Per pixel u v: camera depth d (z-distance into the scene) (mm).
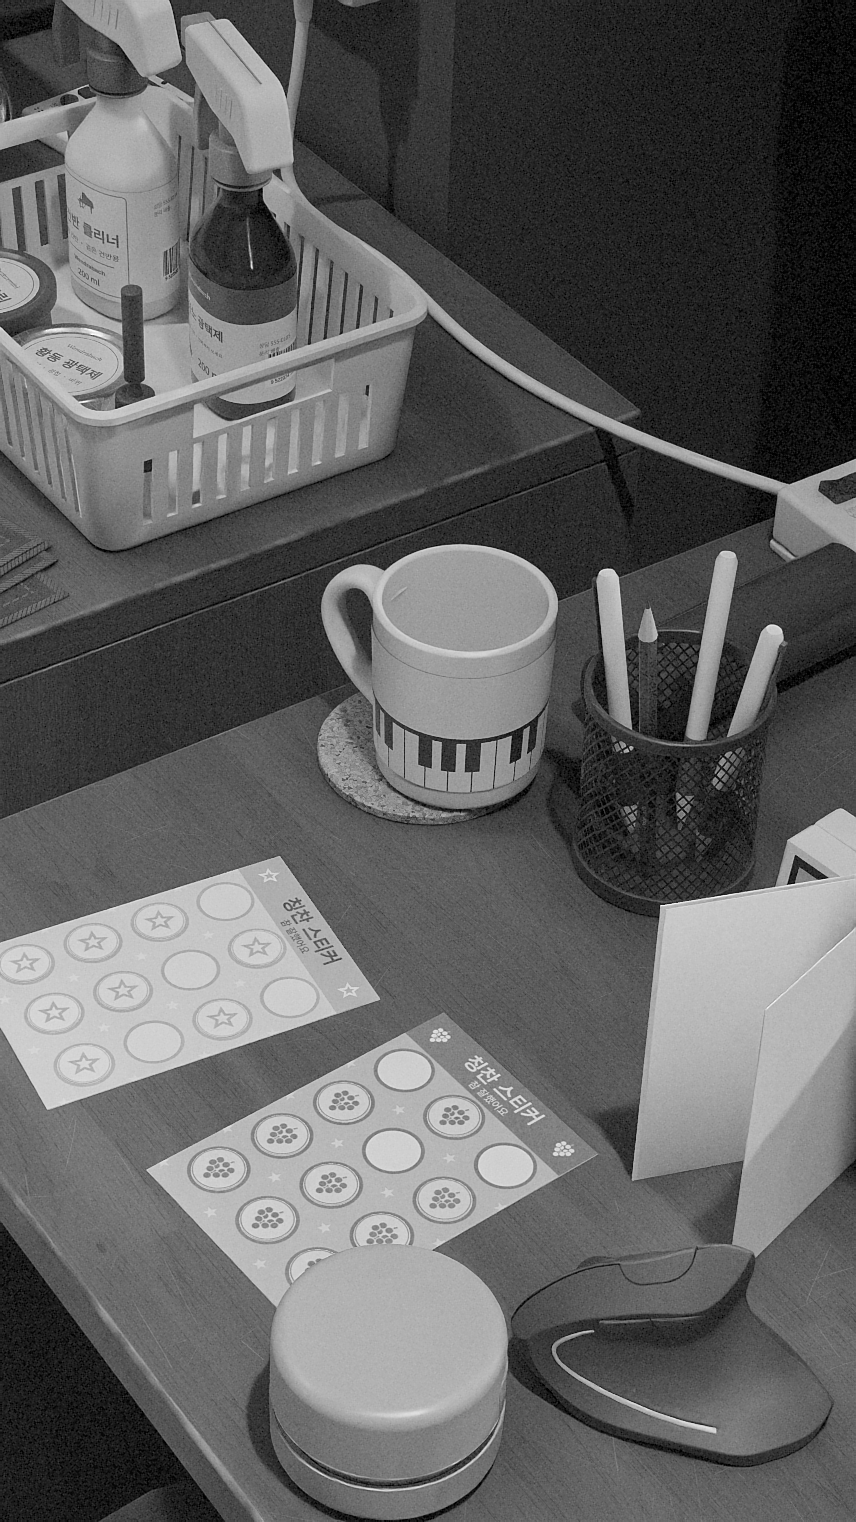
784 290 1979
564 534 1676
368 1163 1252
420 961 1343
